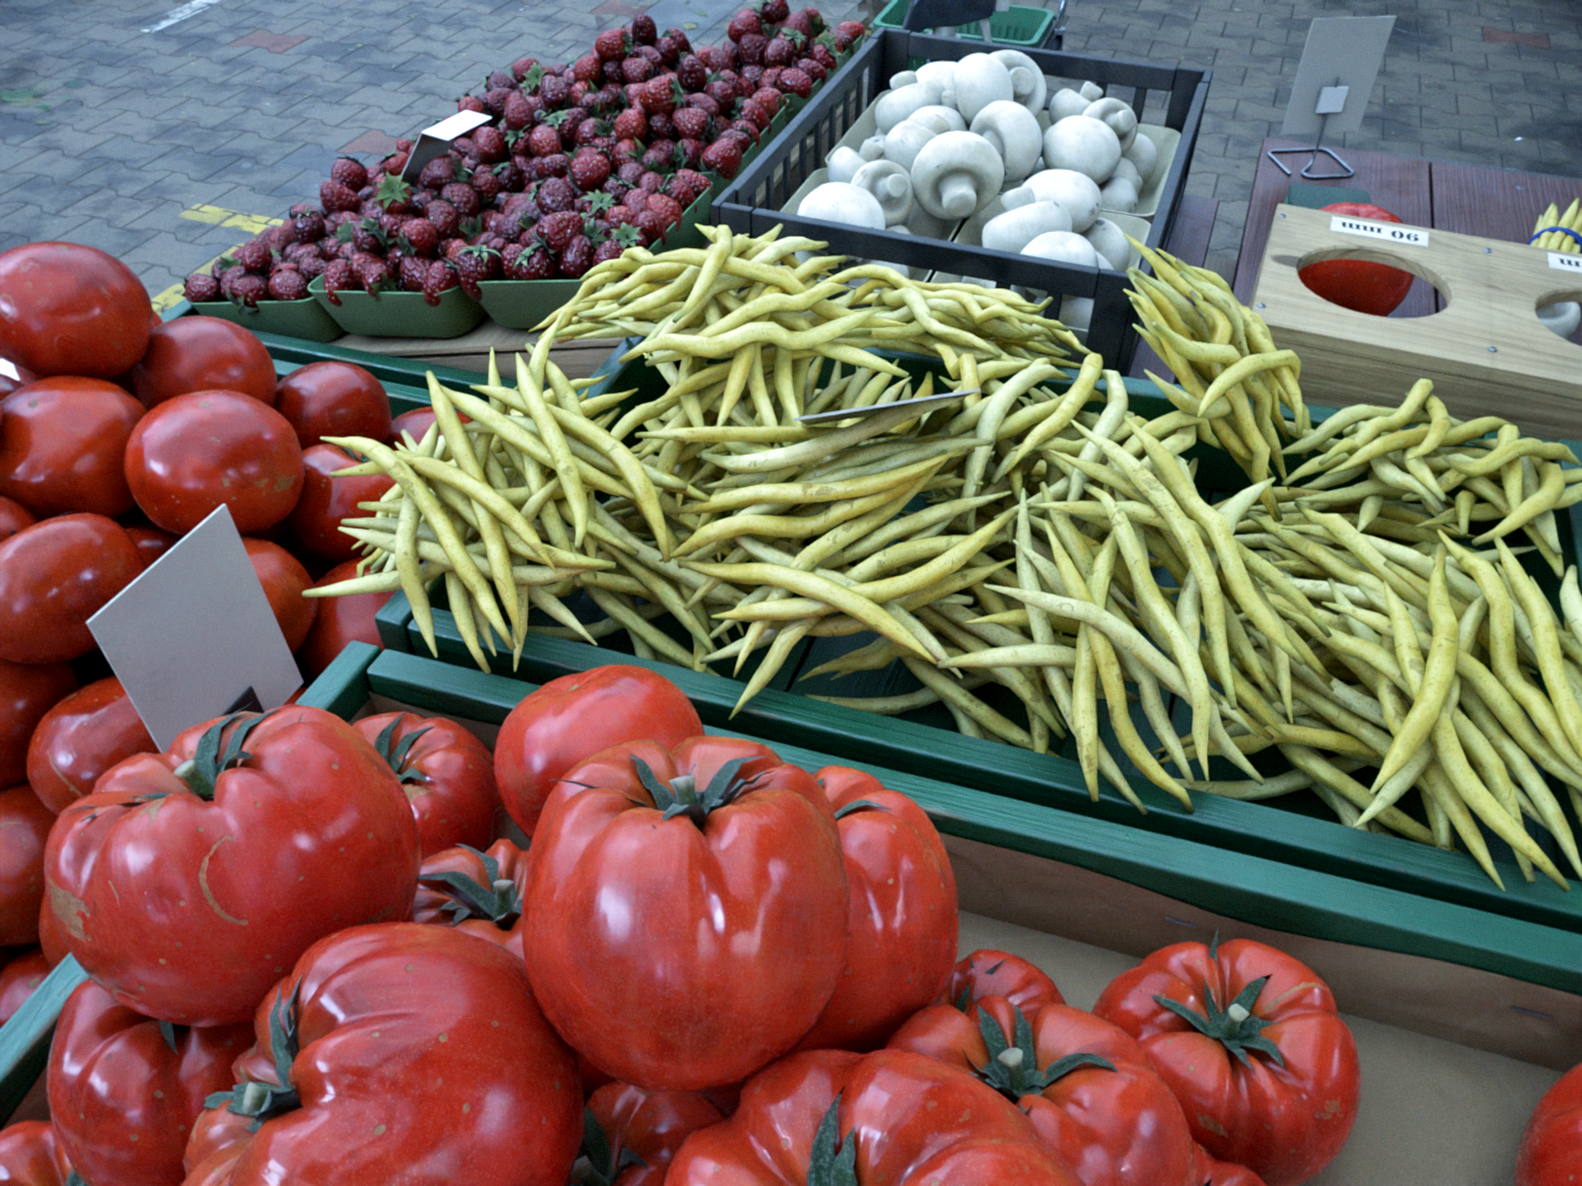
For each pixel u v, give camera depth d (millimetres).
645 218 899
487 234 964
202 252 2817
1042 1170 242
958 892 513
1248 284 974
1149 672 488
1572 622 491
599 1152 334
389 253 966
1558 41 3993
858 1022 347
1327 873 477
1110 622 478
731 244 622
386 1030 266
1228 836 483
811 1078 265
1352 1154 435
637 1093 343
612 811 283
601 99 1189
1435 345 699
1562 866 525
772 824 273
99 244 2841
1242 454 606
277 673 527
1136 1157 305
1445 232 805
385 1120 258
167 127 3348
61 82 3583
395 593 605
